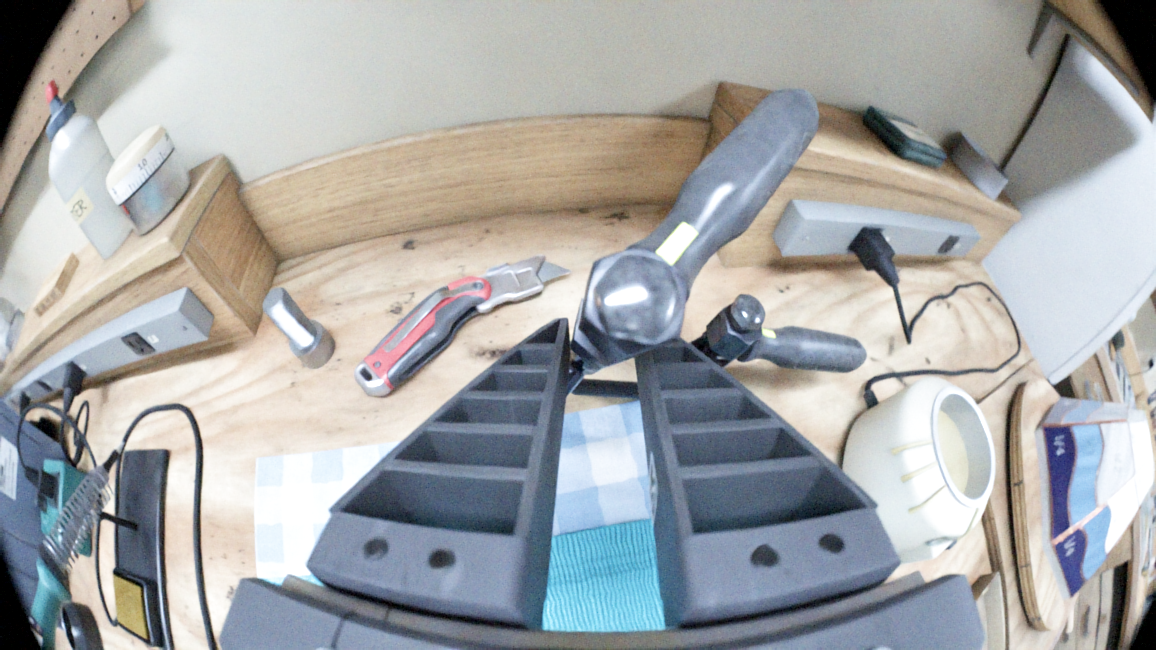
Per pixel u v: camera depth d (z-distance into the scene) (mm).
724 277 299
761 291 295
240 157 191
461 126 238
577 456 217
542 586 62
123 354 158
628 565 184
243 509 173
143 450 163
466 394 90
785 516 71
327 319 253
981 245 349
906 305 310
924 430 154
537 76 224
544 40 201
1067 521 110
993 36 139
